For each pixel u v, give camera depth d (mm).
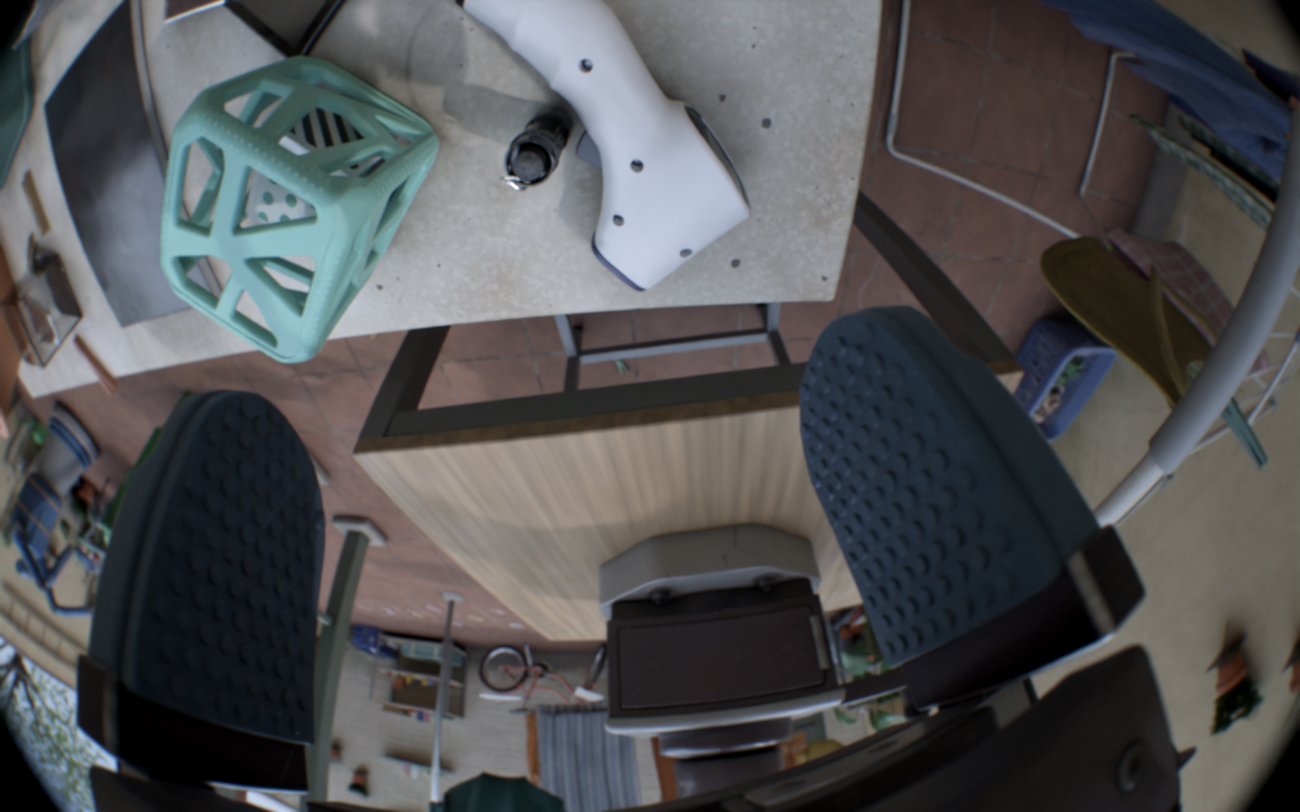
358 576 1880
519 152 136
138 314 195
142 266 171
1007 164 909
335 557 2378
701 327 1278
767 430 308
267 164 94
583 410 315
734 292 249
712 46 158
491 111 171
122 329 210
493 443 302
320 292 128
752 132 186
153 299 191
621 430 298
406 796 2668
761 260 235
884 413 58
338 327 244
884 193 999
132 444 1548
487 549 419
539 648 3833
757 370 323
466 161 186
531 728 3310
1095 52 604
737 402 302
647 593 391
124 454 1625
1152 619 804
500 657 3886
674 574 374
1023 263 1135
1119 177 866
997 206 1003
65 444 1187
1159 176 780
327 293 130
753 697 321
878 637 60
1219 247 576
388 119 147
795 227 222
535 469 325
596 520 381
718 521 395
